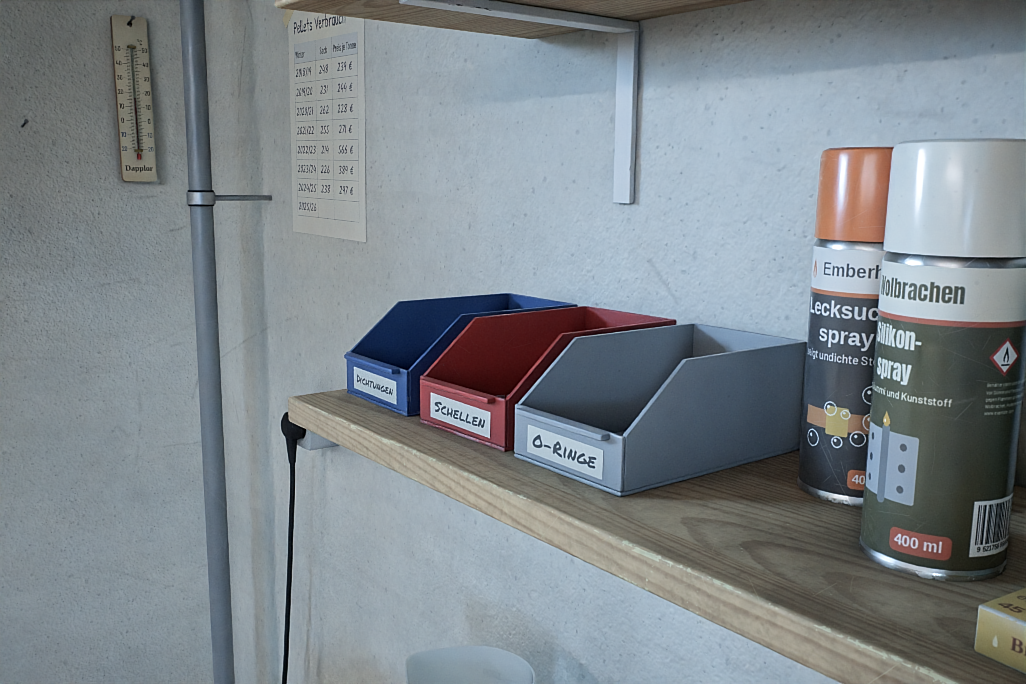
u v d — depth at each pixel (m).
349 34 1.163
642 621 0.854
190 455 1.627
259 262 1.455
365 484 1.252
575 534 0.509
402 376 0.724
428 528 1.135
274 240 1.403
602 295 0.853
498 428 0.635
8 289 1.419
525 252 0.934
